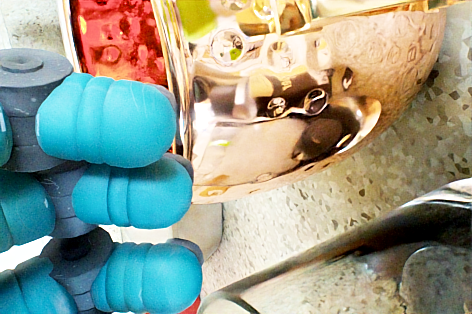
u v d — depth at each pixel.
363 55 0.096
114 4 0.151
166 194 0.074
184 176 0.078
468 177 0.142
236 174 0.100
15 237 0.072
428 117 0.149
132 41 0.161
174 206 0.075
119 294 0.078
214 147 0.091
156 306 0.078
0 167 0.065
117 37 0.156
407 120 0.157
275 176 0.107
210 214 0.300
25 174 0.071
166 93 0.070
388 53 0.101
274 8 0.084
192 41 0.080
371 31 0.096
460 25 0.131
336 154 0.114
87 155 0.063
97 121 0.061
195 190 0.102
